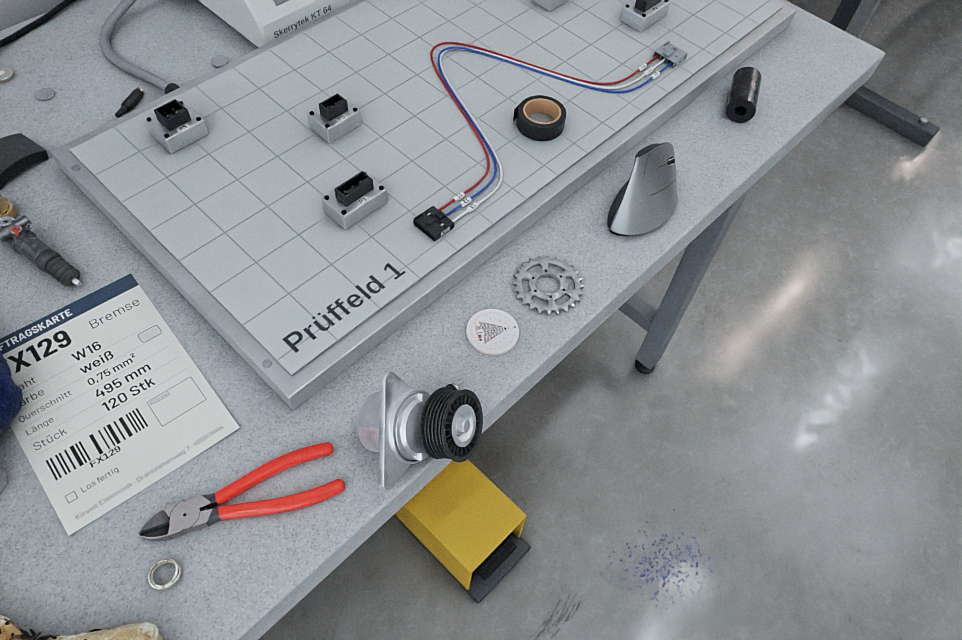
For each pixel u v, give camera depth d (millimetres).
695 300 1821
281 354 629
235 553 562
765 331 1781
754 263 1898
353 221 709
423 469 609
